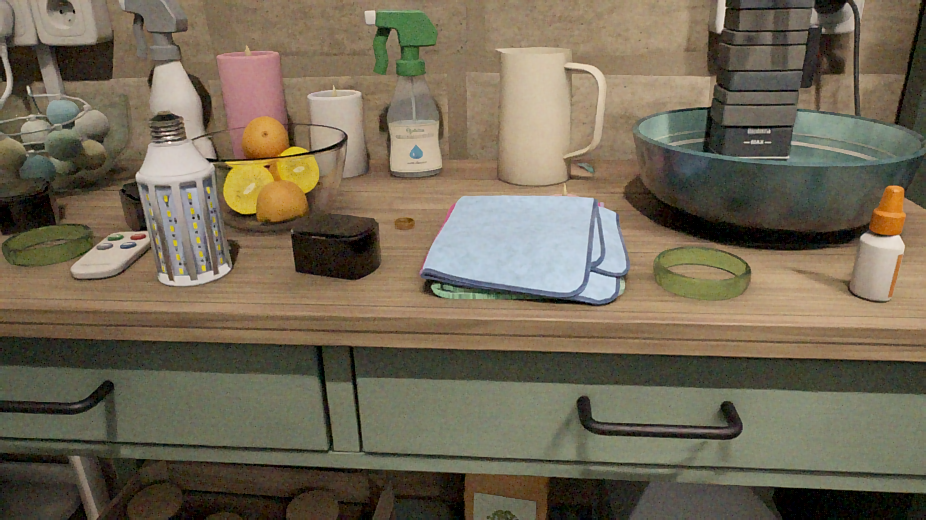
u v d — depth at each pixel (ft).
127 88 3.032
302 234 1.750
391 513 3.287
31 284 1.779
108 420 1.853
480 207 1.954
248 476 3.327
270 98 2.592
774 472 1.737
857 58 2.285
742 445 1.698
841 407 1.628
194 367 1.755
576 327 1.534
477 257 1.650
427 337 1.581
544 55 2.349
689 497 2.332
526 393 1.694
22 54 3.018
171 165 1.639
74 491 3.819
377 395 1.738
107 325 1.650
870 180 1.713
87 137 2.581
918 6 2.615
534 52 2.600
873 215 1.533
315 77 2.942
